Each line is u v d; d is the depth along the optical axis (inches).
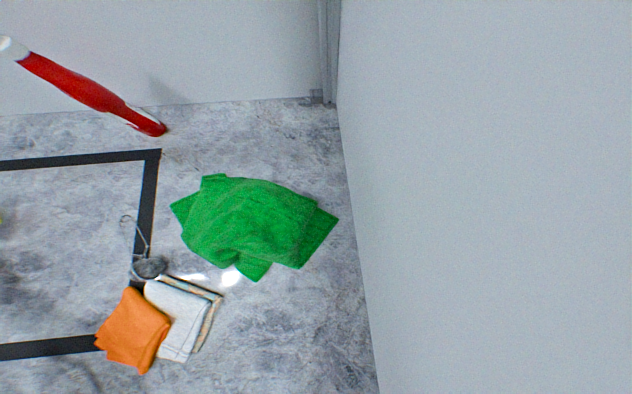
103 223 15.29
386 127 5.62
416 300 4.92
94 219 15.36
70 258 14.58
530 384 2.11
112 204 15.69
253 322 13.57
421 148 3.81
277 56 14.13
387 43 4.85
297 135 17.48
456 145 2.83
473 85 2.40
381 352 10.36
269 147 17.14
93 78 14.67
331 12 10.87
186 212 15.00
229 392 12.52
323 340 13.32
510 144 2.02
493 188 2.29
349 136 12.63
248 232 11.68
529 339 2.06
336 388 12.62
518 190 2.00
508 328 2.31
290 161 16.80
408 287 5.37
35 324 13.43
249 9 11.06
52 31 11.33
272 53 13.86
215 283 14.21
